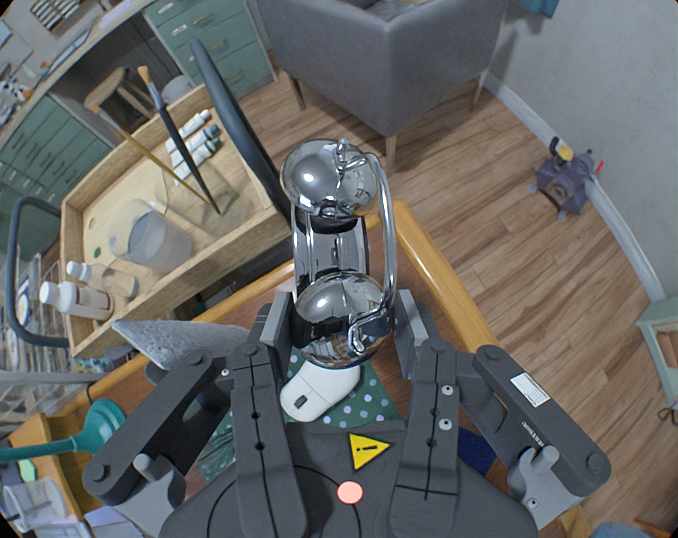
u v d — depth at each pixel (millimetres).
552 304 982
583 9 542
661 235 737
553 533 222
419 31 583
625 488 661
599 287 961
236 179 409
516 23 861
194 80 1191
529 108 1142
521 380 72
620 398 809
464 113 1280
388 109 795
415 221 375
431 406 63
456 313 335
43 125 804
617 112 699
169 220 342
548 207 1091
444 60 746
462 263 1083
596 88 728
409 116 893
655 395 761
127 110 1514
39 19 574
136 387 362
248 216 388
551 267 1022
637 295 911
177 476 55
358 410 319
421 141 1260
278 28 826
